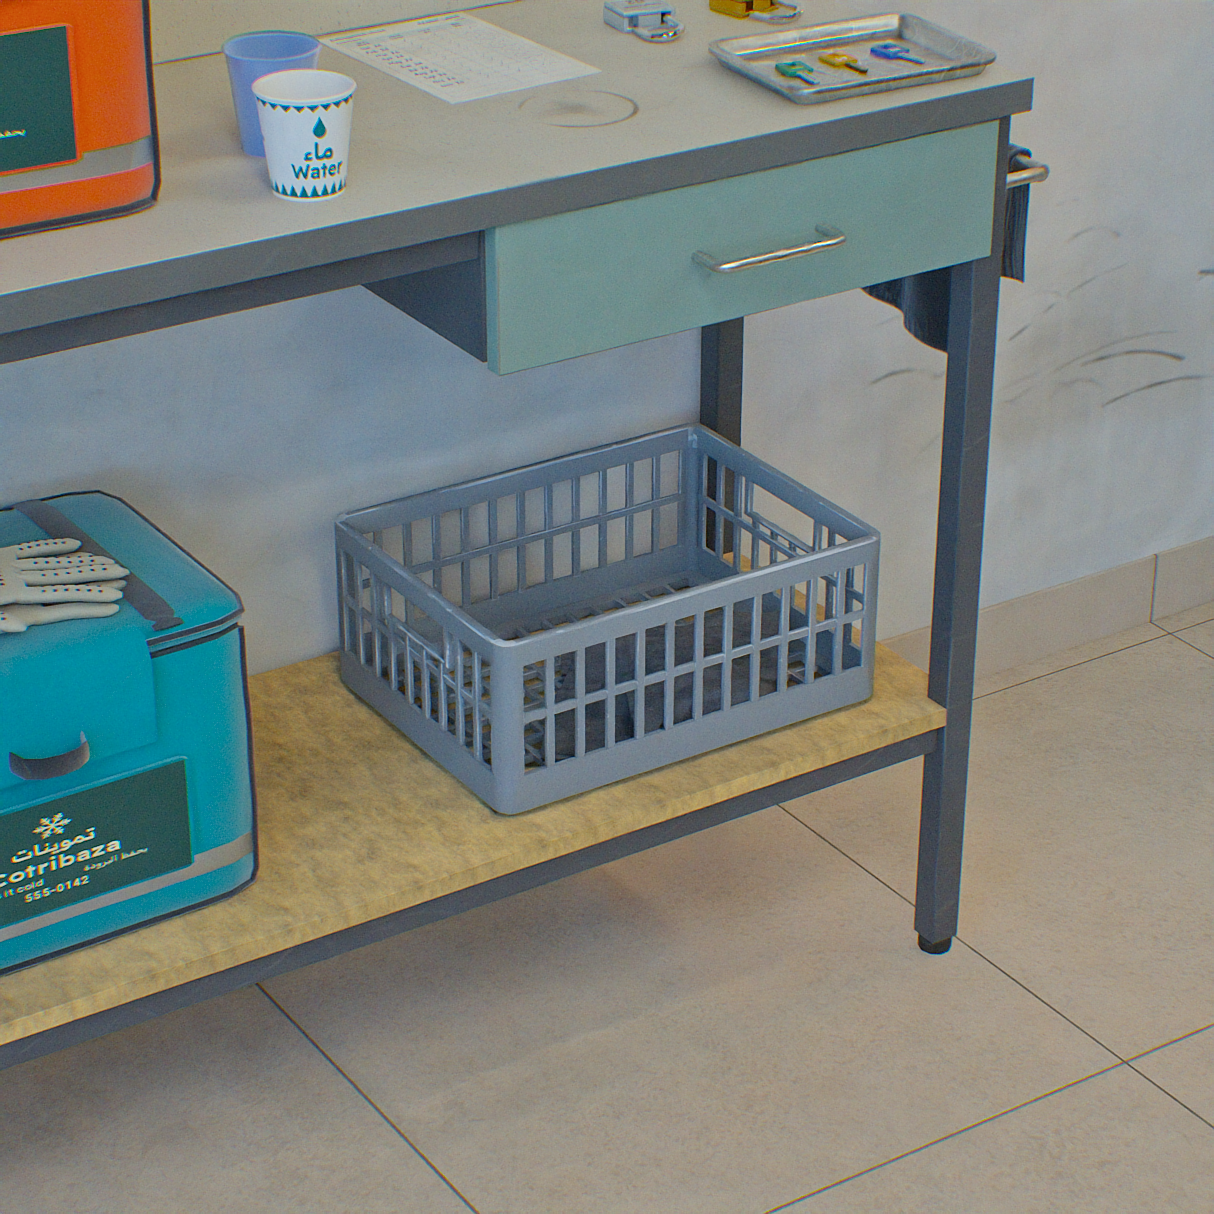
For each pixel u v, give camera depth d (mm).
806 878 3010
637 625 2573
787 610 2665
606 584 2930
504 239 2274
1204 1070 2728
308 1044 2758
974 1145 2629
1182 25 3169
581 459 2846
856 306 3071
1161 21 3150
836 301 3054
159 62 2519
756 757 2683
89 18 2115
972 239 2537
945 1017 2799
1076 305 3244
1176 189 3259
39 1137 2634
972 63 2475
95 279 2091
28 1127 2647
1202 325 3364
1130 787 3170
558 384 2900
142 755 2364
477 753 2590
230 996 2825
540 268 2303
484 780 2588
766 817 3113
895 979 2854
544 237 2294
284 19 2567
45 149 2128
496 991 2834
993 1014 2804
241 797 2442
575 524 2877
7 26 2083
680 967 2870
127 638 2315
